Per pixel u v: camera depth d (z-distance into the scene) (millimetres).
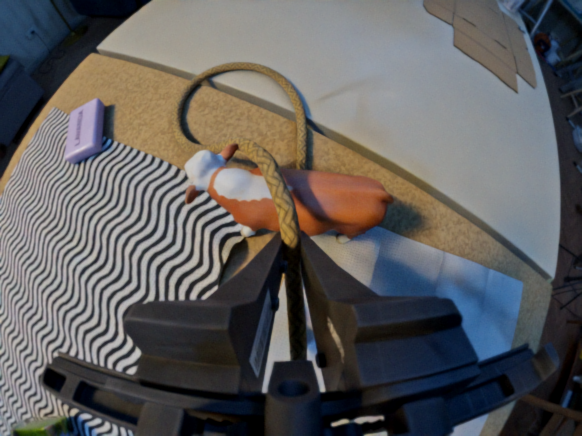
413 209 211
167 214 199
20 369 144
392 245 201
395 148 225
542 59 1535
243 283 80
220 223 195
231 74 238
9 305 162
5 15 615
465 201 217
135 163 208
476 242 207
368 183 139
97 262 185
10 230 183
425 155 226
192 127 220
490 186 223
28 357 151
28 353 152
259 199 130
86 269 182
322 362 79
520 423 712
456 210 228
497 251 206
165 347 51
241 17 267
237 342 53
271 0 281
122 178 204
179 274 188
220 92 232
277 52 249
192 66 241
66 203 195
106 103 226
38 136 213
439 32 289
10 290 166
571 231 1051
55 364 51
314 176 139
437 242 205
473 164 228
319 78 242
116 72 239
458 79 262
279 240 113
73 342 164
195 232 192
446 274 196
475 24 314
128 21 268
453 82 259
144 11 274
